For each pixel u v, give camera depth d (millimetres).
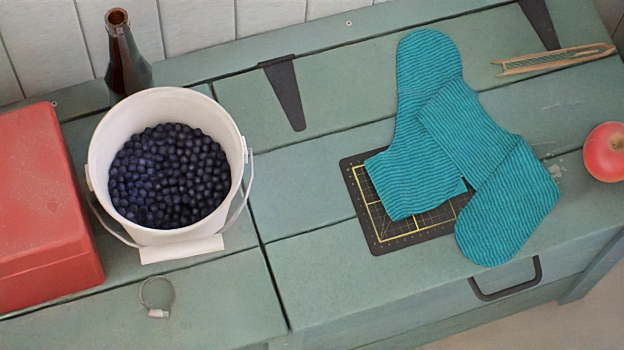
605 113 1361
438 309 1477
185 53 1364
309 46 1375
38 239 1074
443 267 1262
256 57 1364
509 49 1391
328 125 1330
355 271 1255
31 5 1150
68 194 1096
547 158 1333
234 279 1242
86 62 1300
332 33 1385
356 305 1238
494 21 1407
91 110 1321
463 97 1343
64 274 1154
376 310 1352
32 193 1094
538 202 1296
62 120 1315
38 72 1281
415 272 1258
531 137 1340
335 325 1352
